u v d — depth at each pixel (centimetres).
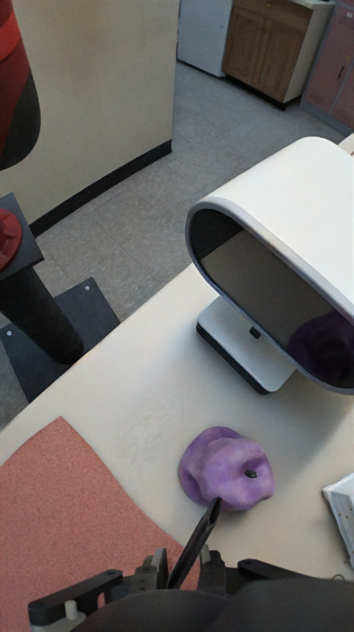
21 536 27.9
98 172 156.4
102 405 36.0
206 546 17.0
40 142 116.0
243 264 23.3
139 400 36.8
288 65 189.9
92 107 122.7
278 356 36.6
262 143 204.1
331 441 36.5
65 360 119.4
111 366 38.2
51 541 28.2
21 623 23.2
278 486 33.7
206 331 38.1
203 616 5.6
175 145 193.3
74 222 158.4
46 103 104.6
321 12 155.5
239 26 190.2
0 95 24.7
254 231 19.6
